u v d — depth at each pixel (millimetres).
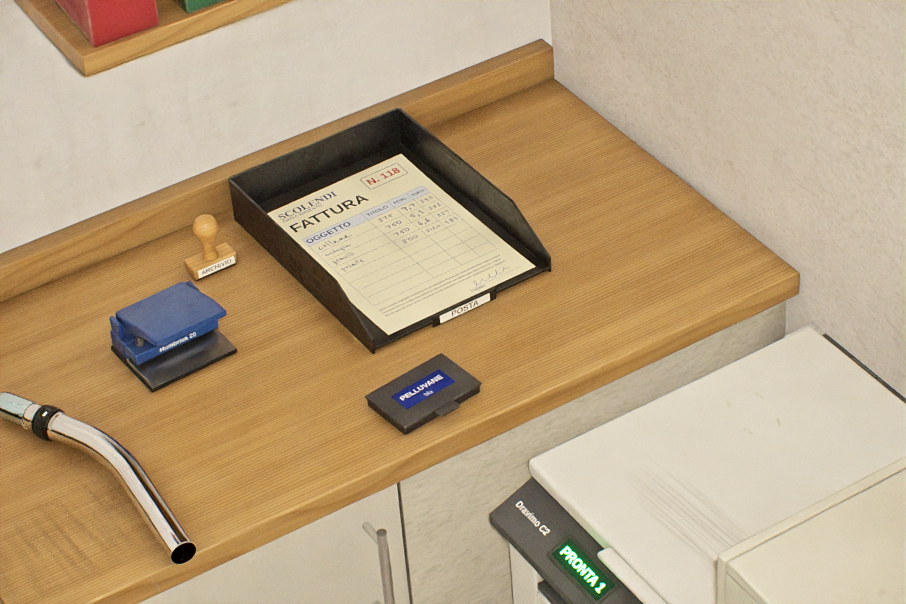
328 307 2801
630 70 3015
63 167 2843
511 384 2681
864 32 2534
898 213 2610
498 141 3060
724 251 2849
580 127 3074
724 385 2603
